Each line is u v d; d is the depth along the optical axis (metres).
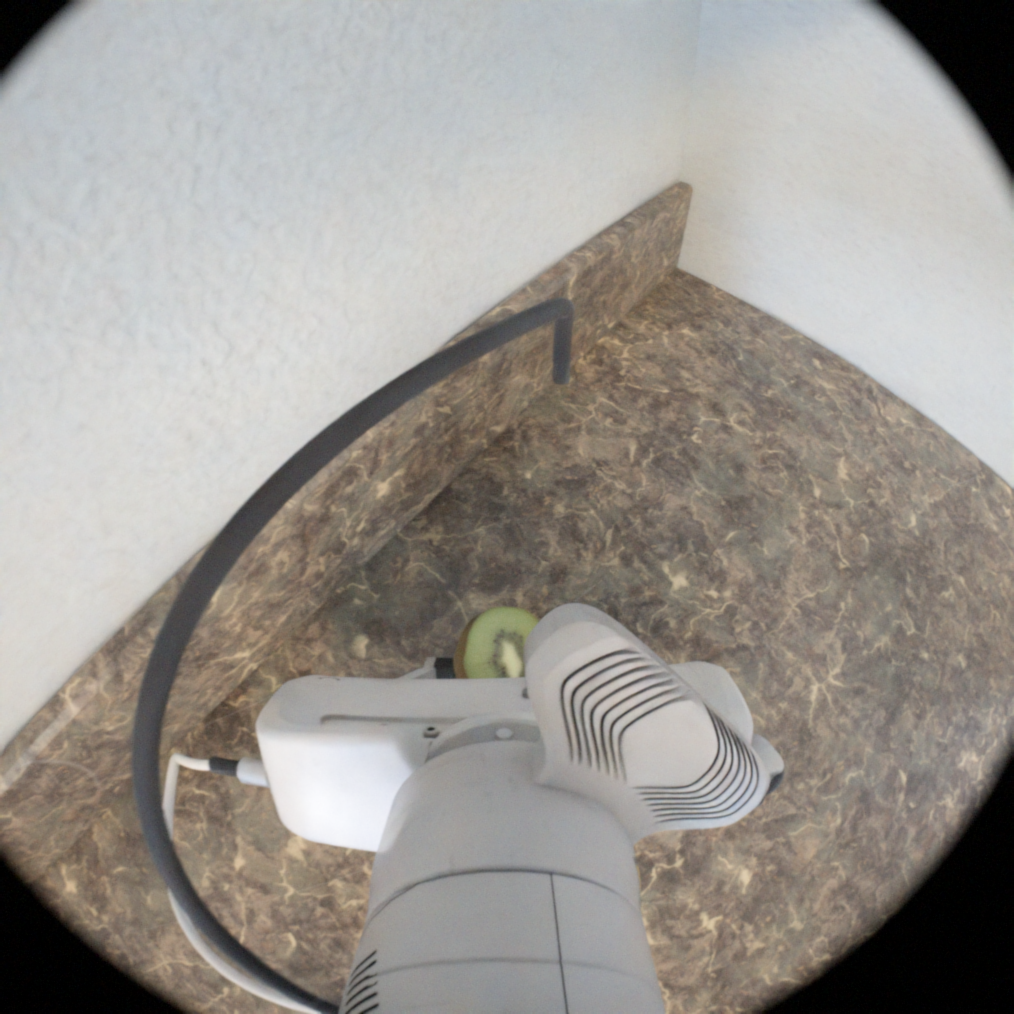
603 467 0.375
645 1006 0.057
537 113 0.256
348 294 0.233
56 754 0.179
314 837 0.165
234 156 0.151
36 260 0.114
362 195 0.206
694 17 0.309
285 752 0.163
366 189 0.206
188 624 0.064
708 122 0.390
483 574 0.331
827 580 0.311
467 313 0.314
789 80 0.306
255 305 0.196
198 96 0.126
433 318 0.291
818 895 0.188
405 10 0.159
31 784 0.168
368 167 0.199
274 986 0.062
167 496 0.206
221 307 0.184
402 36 0.167
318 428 0.265
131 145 0.119
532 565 0.334
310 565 0.287
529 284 0.339
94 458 0.167
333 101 0.167
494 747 0.139
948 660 0.259
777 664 0.282
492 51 0.205
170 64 0.111
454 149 0.229
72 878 0.196
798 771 0.240
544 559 0.336
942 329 0.337
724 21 0.305
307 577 0.290
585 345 0.429
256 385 0.219
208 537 0.239
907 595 0.295
